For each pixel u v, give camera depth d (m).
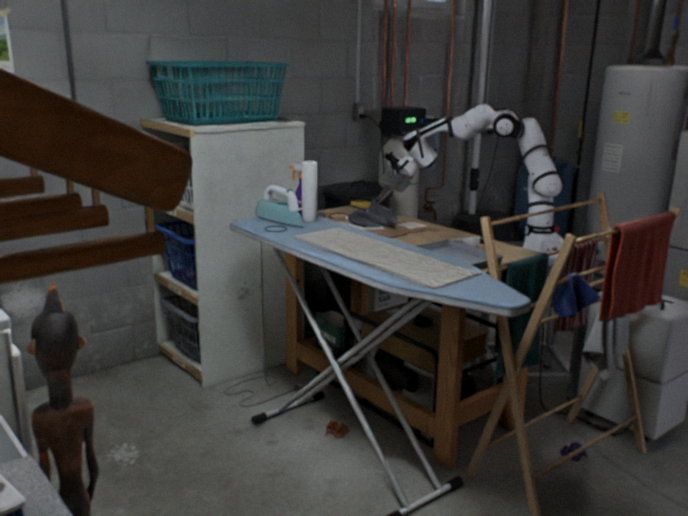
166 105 3.363
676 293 3.949
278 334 3.507
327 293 4.070
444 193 4.824
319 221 2.893
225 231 3.160
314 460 2.738
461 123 3.060
